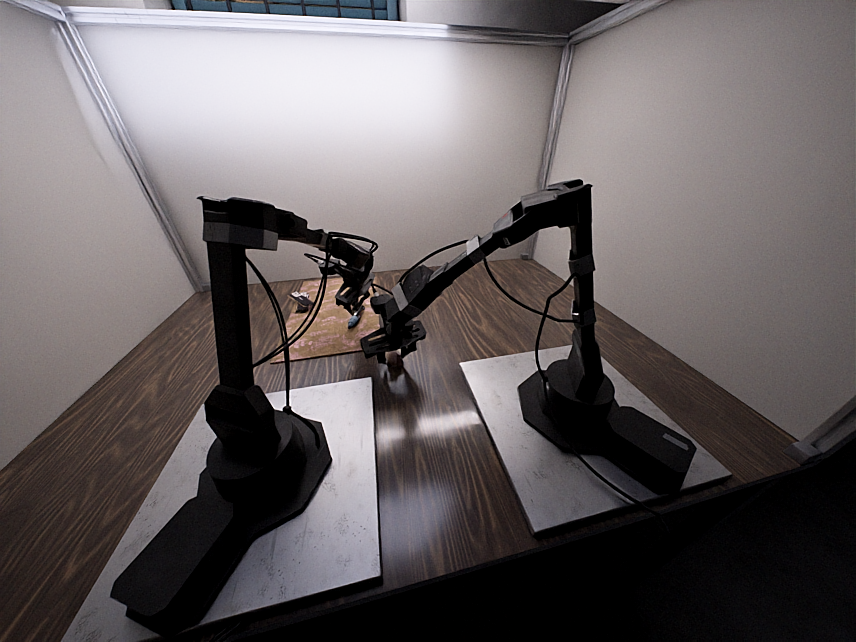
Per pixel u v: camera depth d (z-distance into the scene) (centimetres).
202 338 83.3
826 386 48.2
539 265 128.3
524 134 107.3
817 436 48.0
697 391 63.2
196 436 53.3
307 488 44.2
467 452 51.6
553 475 46.2
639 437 46.1
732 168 57.2
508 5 97.4
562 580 102.5
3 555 38.9
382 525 41.9
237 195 98.0
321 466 47.2
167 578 31.6
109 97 78.0
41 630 32.7
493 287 109.7
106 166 77.8
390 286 111.7
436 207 115.0
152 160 88.0
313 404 59.6
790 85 47.9
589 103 90.7
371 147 98.9
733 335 60.6
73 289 65.5
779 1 47.7
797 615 93.3
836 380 47.0
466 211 118.5
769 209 52.6
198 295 107.3
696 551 108.9
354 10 102.0
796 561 105.4
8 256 54.3
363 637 91.2
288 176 98.3
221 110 85.3
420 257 125.2
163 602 29.9
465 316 91.8
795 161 48.5
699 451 49.3
